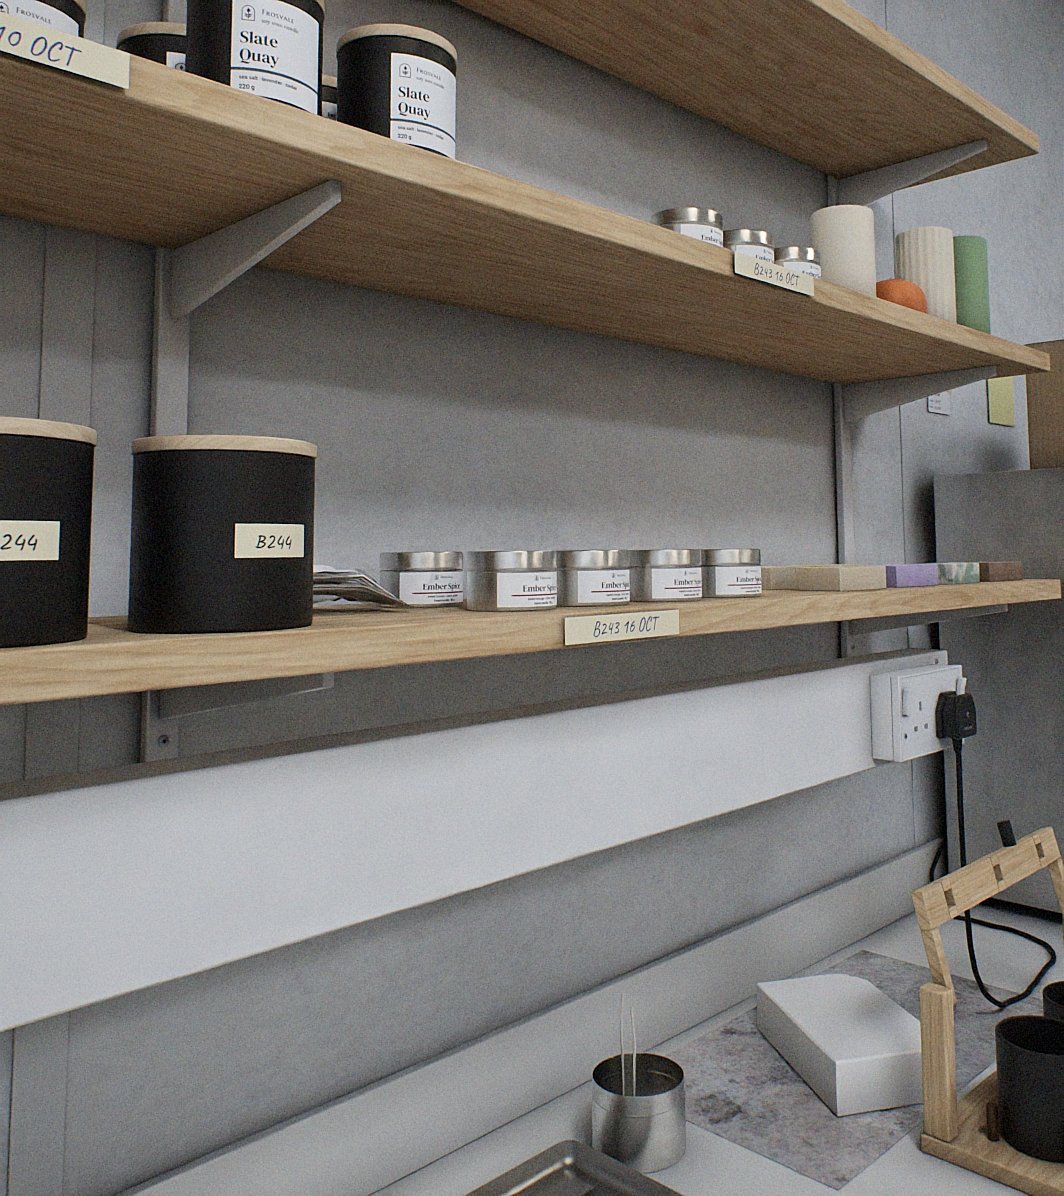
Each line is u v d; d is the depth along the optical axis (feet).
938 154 4.642
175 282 2.610
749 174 4.561
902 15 5.707
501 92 3.547
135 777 1.905
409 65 2.296
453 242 2.593
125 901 1.856
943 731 3.782
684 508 4.087
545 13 3.420
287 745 2.210
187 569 1.874
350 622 2.134
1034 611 4.950
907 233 4.360
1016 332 6.515
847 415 4.873
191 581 1.872
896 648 5.185
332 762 2.167
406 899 2.272
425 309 3.254
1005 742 5.006
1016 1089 2.949
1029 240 6.767
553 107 3.721
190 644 1.772
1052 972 4.295
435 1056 3.063
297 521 1.991
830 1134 3.117
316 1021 2.826
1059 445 5.104
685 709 2.980
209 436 1.895
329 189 2.148
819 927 4.453
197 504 1.885
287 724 2.826
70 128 1.880
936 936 3.128
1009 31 6.771
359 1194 2.824
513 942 3.329
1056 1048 3.118
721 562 3.060
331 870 2.149
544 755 2.586
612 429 3.824
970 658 5.147
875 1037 3.378
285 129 1.969
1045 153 7.073
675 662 3.985
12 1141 2.287
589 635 2.429
